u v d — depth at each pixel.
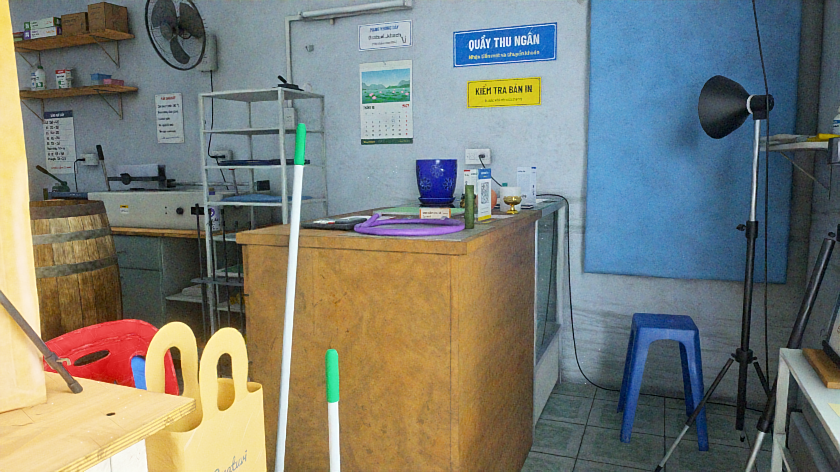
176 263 3.185
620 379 2.840
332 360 1.123
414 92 3.058
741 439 2.278
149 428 0.540
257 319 1.590
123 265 3.174
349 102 3.203
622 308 2.797
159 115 3.701
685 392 2.504
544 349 2.496
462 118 2.979
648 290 2.744
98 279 2.635
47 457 0.476
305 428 1.574
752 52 2.400
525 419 2.144
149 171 3.443
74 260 2.536
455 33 2.935
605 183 2.679
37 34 3.717
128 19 3.711
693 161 2.532
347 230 1.603
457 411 1.402
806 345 2.441
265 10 3.331
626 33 2.569
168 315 3.145
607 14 2.587
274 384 1.595
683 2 2.468
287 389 1.480
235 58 3.444
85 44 3.873
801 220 2.479
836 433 0.846
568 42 2.746
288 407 1.586
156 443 0.900
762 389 2.612
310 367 1.544
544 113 2.825
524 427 2.133
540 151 2.854
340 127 3.241
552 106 2.807
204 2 3.480
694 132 2.517
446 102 3.000
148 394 0.607
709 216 2.536
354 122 3.206
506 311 1.808
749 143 2.444
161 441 0.895
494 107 2.912
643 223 2.639
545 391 2.592
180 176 3.702
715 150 2.494
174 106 3.648
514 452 1.993
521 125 2.873
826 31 2.305
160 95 3.679
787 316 2.541
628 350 2.485
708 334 2.669
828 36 2.274
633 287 2.767
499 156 2.931
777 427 1.240
